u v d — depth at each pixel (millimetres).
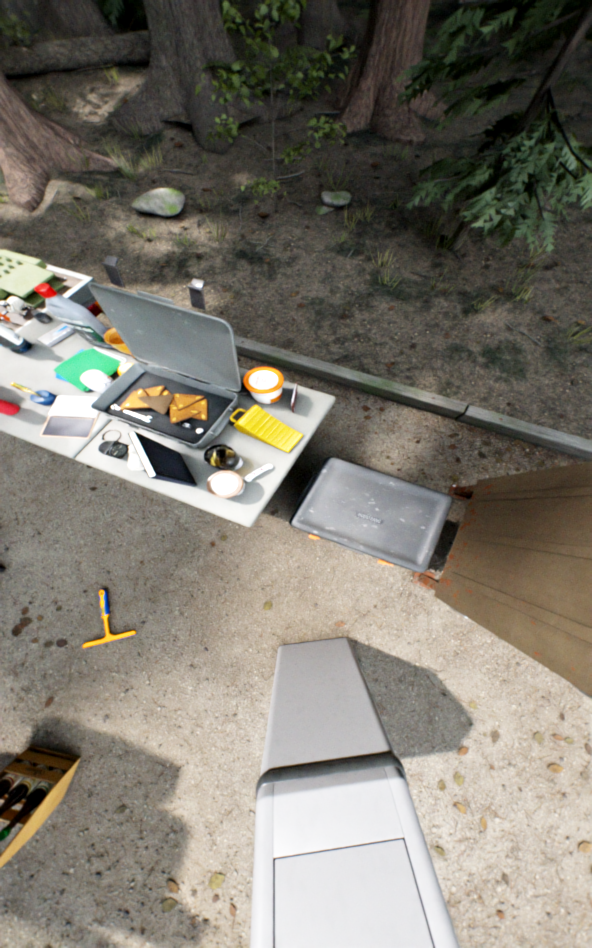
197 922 891
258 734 1066
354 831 499
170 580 1271
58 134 2310
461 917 895
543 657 602
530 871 933
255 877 465
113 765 1032
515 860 942
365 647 1173
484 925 889
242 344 1663
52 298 673
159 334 629
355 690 833
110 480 1452
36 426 756
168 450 647
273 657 1160
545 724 1078
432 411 1588
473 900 909
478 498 1157
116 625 1203
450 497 831
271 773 592
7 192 2343
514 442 1533
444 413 1562
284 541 1337
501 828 971
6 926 887
